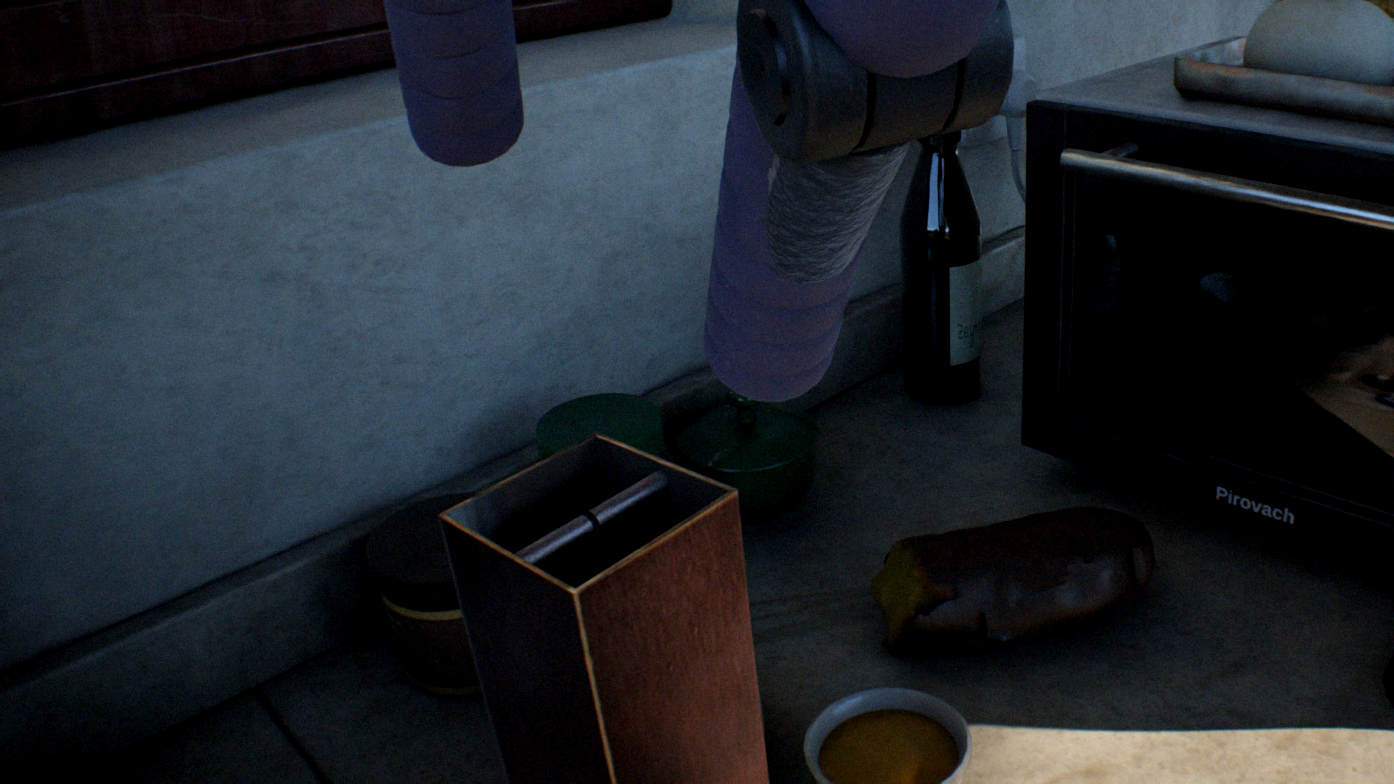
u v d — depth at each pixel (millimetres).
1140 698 515
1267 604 578
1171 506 678
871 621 582
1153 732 492
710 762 314
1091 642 558
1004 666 544
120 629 469
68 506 456
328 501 564
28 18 533
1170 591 596
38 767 437
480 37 114
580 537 295
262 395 526
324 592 542
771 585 615
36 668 438
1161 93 640
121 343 466
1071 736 493
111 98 577
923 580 539
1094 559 546
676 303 734
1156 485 652
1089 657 547
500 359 637
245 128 560
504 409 645
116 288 461
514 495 313
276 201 516
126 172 478
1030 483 712
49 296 437
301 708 506
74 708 446
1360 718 488
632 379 717
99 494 467
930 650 540
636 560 276
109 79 575
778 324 103
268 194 512
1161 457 644
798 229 90
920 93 74
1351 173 523
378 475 586
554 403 672
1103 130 612
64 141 562
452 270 602
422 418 602
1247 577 603
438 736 494
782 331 105
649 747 290
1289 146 542
